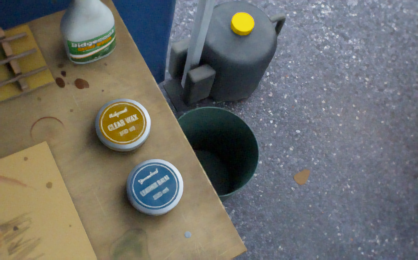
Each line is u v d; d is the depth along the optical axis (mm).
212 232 723
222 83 1463
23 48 781
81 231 690
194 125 1337
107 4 840
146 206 691
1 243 668
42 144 727
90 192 718
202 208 734
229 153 1433
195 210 731
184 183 744
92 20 700
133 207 719
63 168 725
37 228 682
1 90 749
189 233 717
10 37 769
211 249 714
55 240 680
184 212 728
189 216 727
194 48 1329
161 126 773
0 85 740
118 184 728
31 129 738
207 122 1335
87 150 740
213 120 1322
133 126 732
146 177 706
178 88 1573
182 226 720
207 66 1409
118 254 692
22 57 775
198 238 717
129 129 729
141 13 1081
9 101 750
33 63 774
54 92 766
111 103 740
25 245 672
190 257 705
